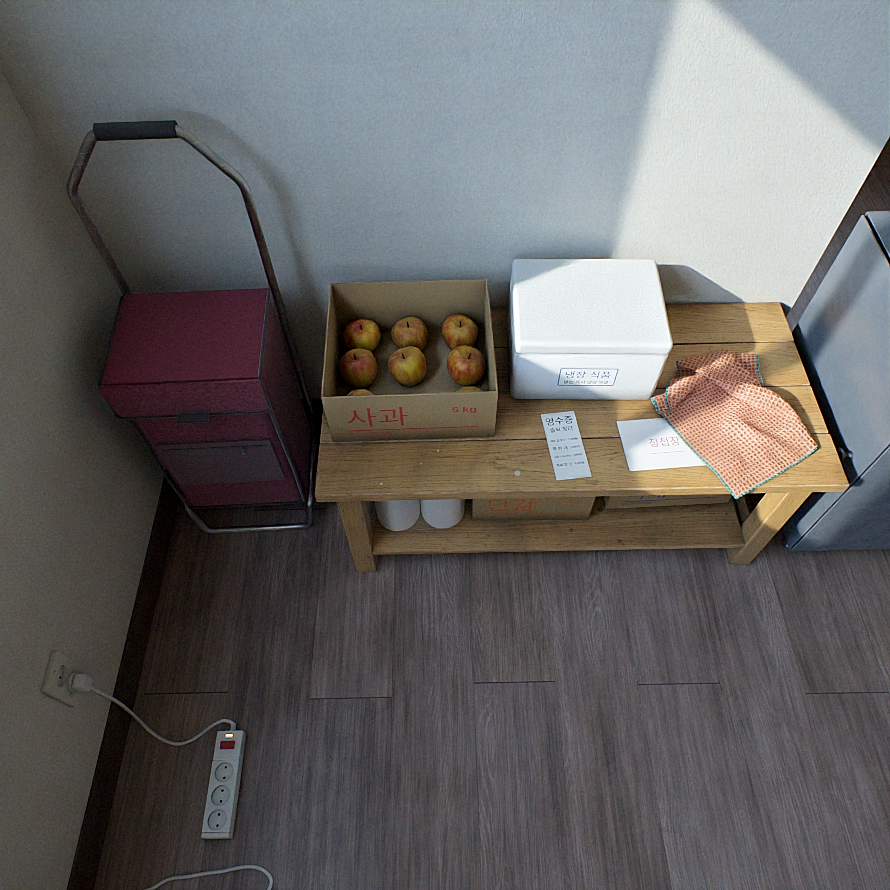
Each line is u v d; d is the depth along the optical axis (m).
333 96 1.210
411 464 1.404
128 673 1.565
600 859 1.420
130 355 1.334
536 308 1.390
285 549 1.796
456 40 1.136
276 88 1.197
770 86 1.211
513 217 1.430
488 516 1.687
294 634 1.676
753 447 1.408
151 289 1.578
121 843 1.443
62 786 1.304
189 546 1.803
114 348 1.344
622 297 1.404
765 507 1.557
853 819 1.456
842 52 1.166
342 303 1.518
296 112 1.234
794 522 1.679
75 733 1.352
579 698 1.590
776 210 1.429
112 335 1.358
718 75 1.193
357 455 1.417
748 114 1.253
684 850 1.428
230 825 1.429
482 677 1.617
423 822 1.459
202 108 1.225
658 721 1.563
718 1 1.095
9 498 1.161
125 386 1.295
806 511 1.622
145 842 1.444
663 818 1.459
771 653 1.643
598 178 1.357
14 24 1.106
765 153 1.319
